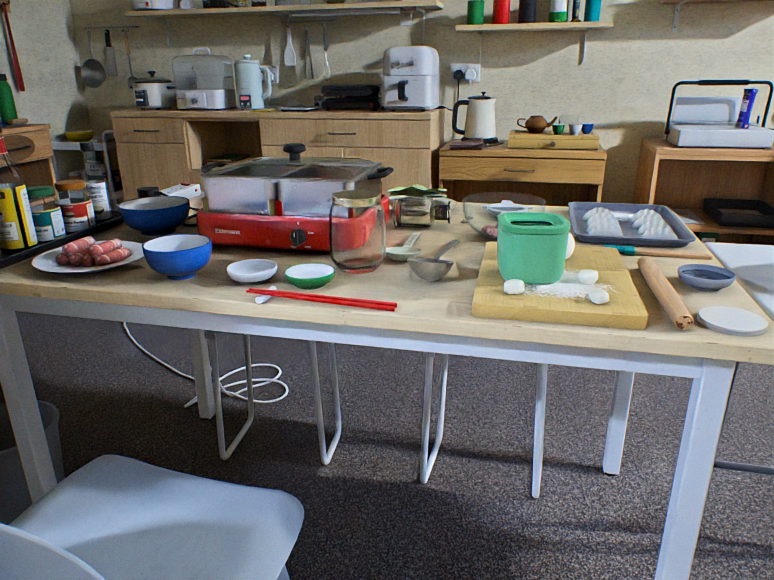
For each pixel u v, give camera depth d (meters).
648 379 2.197
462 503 1.585
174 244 1.091
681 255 1.122
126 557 0.849
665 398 2.071
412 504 1.583
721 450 1.789
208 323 1.040
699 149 2.543
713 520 1.516
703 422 0.876
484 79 3.057
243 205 1.188
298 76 3.281
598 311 0.834
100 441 1.867
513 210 1.462
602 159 2.659
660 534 1.473
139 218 1.267
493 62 3.019
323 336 0.993
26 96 3.211
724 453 1.776
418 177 2.866
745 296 0.937
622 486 1.642
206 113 3.014
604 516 1.533
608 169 3.062
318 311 0.910
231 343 2.523
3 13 3.037
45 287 1.023
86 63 3.493
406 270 1.074
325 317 0.911
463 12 2.974
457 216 1.456
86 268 1.053
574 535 1.473
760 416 1.959
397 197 1.595
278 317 0.931
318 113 2.876
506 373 2.251
